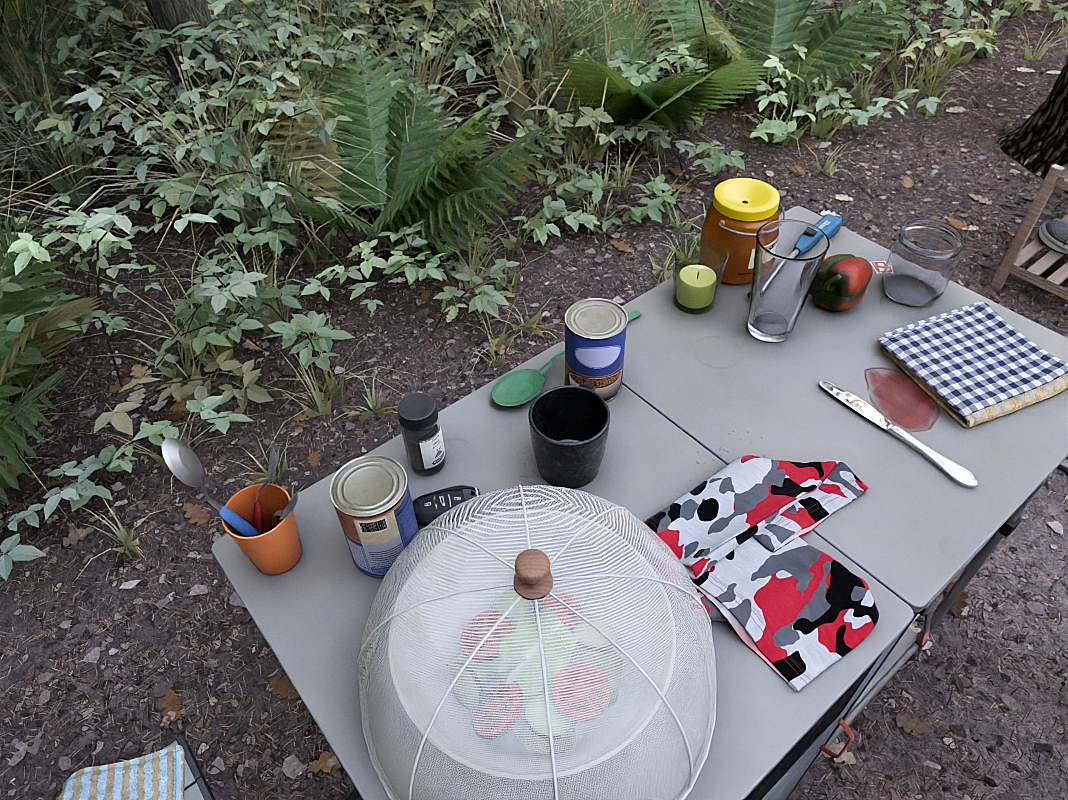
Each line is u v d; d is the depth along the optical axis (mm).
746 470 855
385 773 625
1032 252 2356
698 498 838
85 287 2378
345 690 717
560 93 3130
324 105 2439
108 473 1960
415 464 883
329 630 759
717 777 656
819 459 897
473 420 952
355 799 1392
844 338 1042
